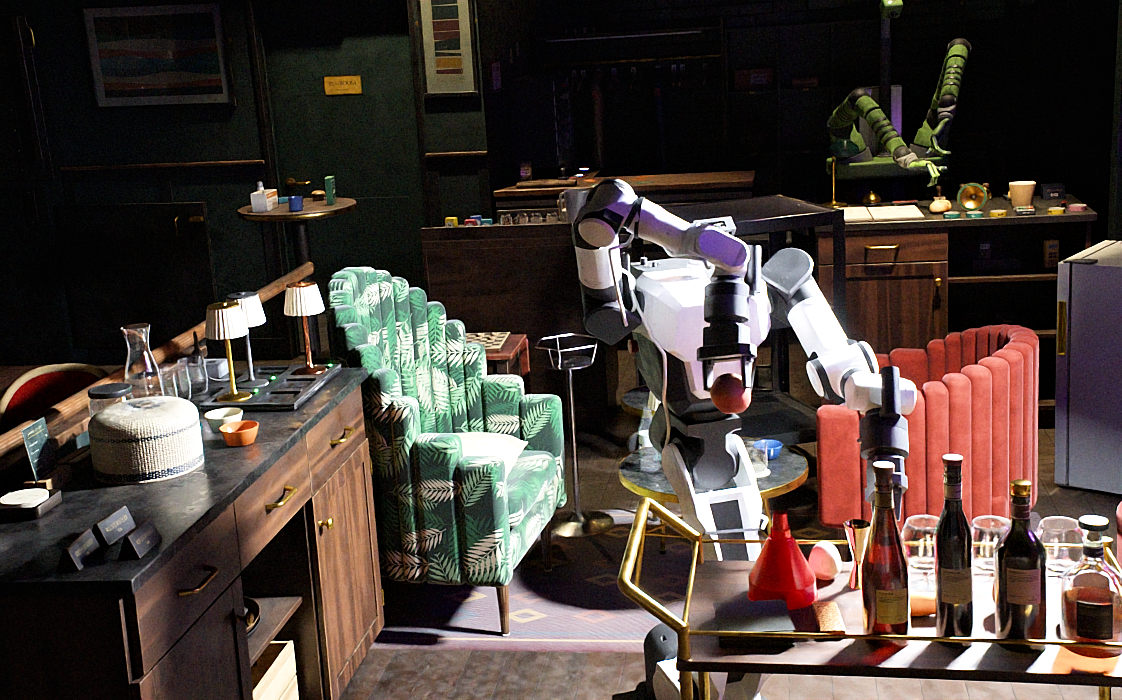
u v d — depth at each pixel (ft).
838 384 9.534
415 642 14.354
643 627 14.358
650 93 30.809
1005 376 14.271
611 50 30.720
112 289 26.510
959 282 19.530
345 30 25.154
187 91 25.542
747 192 24.546
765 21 30.088
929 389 14.178
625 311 9.777
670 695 10.906
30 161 26.192
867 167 22.196
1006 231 20.764
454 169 25.163
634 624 14.436
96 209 26.182
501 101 26.335
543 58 30.000
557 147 27.065
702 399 10.037
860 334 19.845
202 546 9.861
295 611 12.312
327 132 25.659
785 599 8.471
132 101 25.747
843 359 9.634
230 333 12.179
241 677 10.522
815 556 8.828
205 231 25.810
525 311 20.633
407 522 13.920
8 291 27.050
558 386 20.831
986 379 14.172
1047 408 19.746
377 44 25.135
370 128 25.518
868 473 8.772
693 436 10.160
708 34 30.328
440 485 13.725
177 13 25.231
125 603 8.980
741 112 30.567
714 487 10.302
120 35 25.486
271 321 26.396
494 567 13.788
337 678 12.671
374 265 26.117
